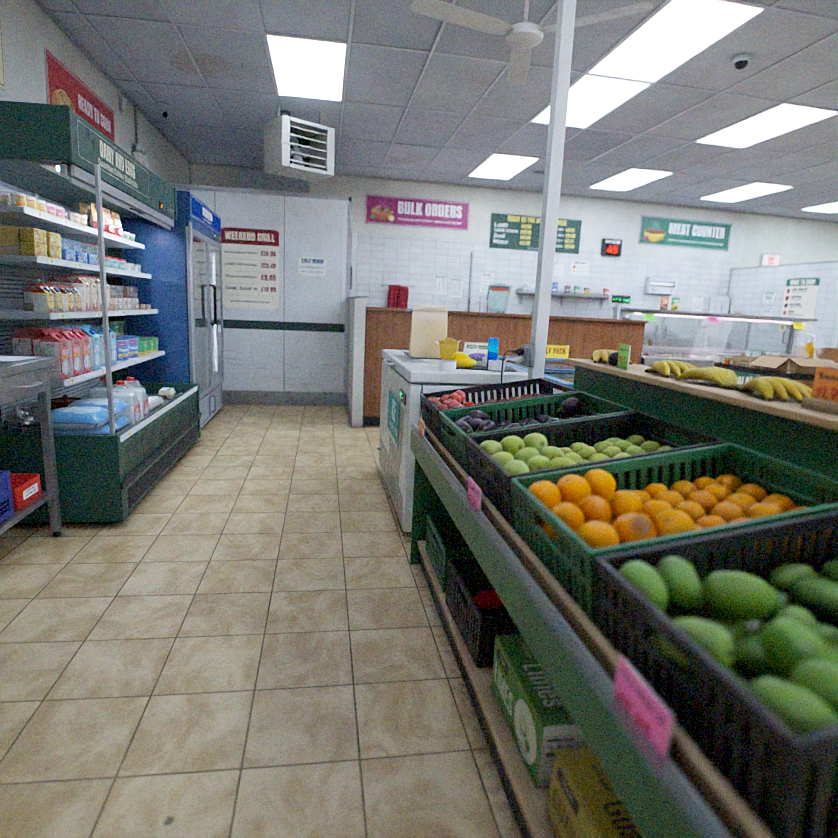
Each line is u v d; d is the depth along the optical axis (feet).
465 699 5.592
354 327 17.228
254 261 20.025
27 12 11.201
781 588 2.857
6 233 8.348
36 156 7.977
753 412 4.435
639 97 15.419
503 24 9.587
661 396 5.670
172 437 12.290
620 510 3.520
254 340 20.604
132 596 7.194
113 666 5.801
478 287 28.753
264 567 8.188
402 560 8.642
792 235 30.994
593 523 3.151
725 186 24.910
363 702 5.480
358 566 8.371
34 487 8.279
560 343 18.654
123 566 7.981
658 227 29.605
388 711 5.372
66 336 9.208
